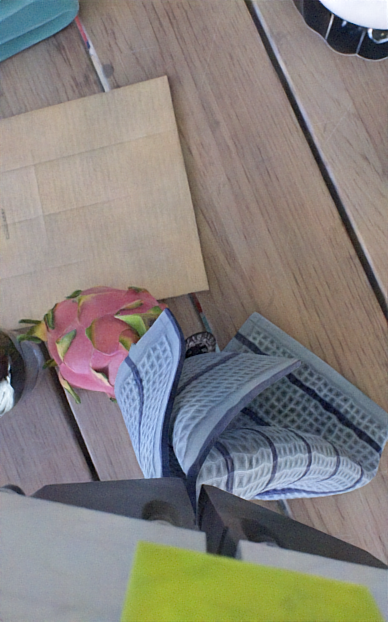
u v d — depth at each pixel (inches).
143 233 13.62
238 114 13.45
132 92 13.69
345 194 13.08
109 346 10.28
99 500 3.44
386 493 12.89
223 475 6.22
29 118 14.07
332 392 12.97
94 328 10.39
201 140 13.58
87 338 10.64
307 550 3.28
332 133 13.13
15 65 14.29
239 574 1.98
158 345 9.36
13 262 14.10
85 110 13.86
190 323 13.58
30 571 2.29
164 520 3.20
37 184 14.02
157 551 2.00
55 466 14.05
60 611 2.05
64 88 14.09
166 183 13.55
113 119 13.75
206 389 7.86
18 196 14.09
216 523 3.89
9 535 2.50
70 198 13.89
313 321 13.16
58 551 2.47
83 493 3.56
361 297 13.01
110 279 13.73
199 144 13.58
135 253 13.64
